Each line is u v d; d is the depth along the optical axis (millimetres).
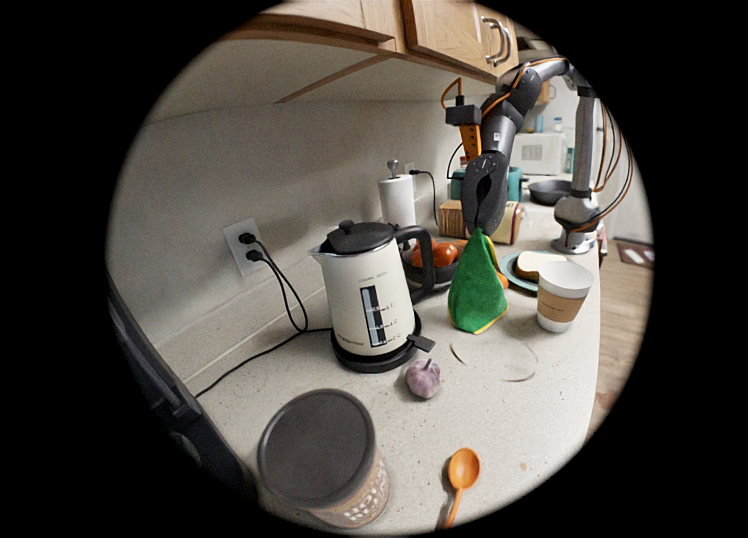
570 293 351
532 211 945
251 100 403
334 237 372
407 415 328
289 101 490
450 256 509
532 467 235
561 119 1422
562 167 1653
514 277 549
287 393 385
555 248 653
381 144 760
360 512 183
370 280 343
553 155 1371
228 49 180
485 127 410
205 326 443
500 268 589
